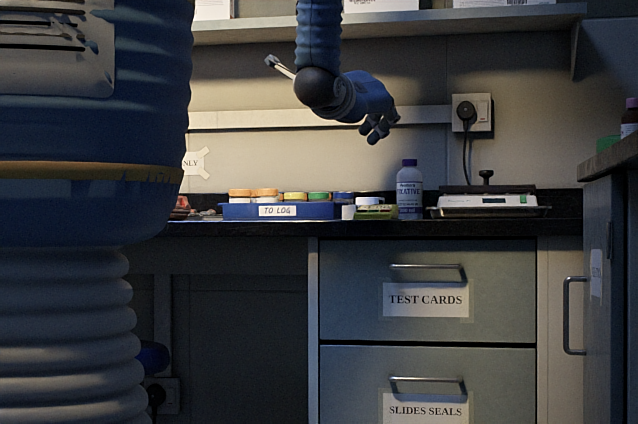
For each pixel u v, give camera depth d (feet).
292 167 8.801
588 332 6.033
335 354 6.866
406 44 8.585
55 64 4.130
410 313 6.757
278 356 8.844
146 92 4.356
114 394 4.554
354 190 8.690
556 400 6.561
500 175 8.435
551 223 6.463
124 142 4.293
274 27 8.164
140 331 9.104
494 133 8.442
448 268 6.588
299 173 8.788
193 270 8.816
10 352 4.300
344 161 8.706
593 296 5.785
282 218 7.078
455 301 6.695
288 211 7.065
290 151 8.803
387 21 7.956
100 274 4.529
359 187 8.681
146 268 8.905
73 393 4.365
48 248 4.408
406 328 6.765
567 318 6.159
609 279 5.108
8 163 4.119
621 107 8.229
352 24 8.055
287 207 7.066
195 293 8.994
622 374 5.065
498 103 8.432
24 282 4.382
